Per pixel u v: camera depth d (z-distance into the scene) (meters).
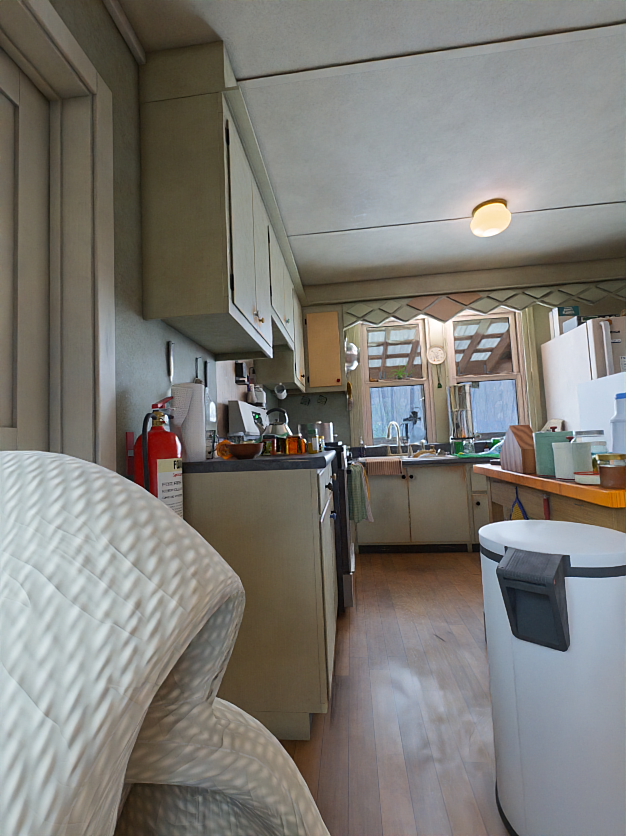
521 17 1.396
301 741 1.238
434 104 1.745
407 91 1.674
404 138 1.936
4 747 0.092
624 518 1.087
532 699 0.866
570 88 1.695
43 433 1.075
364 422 3.898
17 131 1.046
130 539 0.129
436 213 2.598
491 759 1.138
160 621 0.114
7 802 0.088
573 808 0.811
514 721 0.904
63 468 0.149
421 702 1.396
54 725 0.095
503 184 2.327
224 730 0.177
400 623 1.999
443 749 1.182
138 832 0.201
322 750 1.198
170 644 0.112
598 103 1.779
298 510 1.290
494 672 0.971
